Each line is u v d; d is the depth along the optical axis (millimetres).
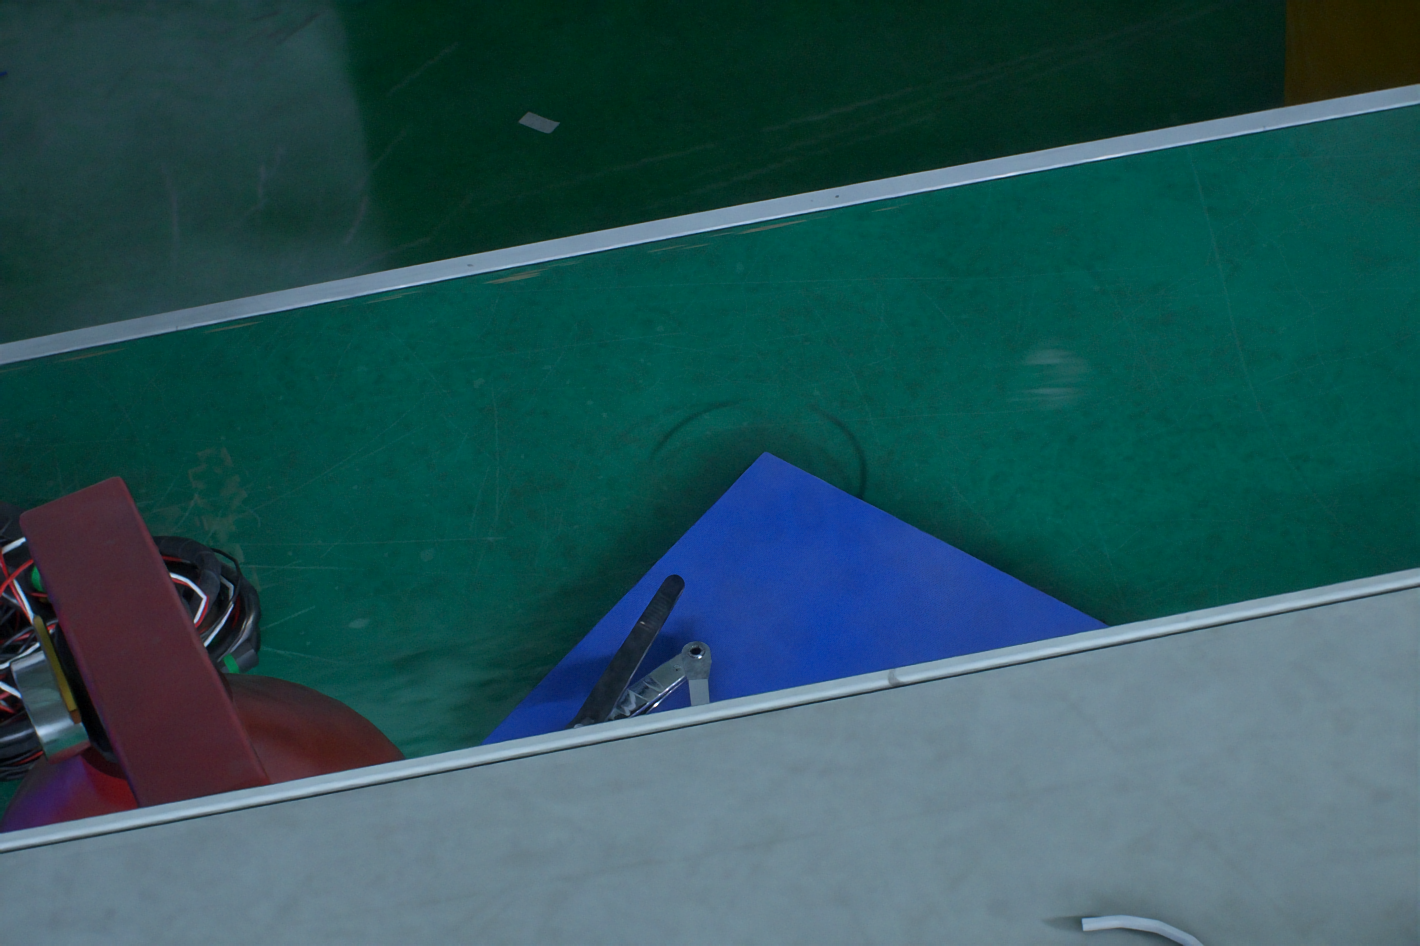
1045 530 1115
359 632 1116
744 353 1183
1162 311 1176
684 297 1205
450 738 1083
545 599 1118
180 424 1188
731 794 420
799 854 413
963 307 1187
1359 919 398
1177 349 1164
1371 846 405
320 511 1154
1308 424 1135
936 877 408
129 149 2508
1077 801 414
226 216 2447
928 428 1151
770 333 1188
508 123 2482
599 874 414
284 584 1133
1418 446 1123
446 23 2566
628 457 1156
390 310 1215
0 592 1068
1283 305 1173
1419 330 1158
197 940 413
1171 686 424
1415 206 1199
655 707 1069
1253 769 414
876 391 1165
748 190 2408
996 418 1151
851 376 1171
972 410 1154
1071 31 2488
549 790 423
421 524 1145
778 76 2487
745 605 1096
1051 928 402
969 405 1156
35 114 2547
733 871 412
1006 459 1138
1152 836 409
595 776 424
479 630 1111
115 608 673
